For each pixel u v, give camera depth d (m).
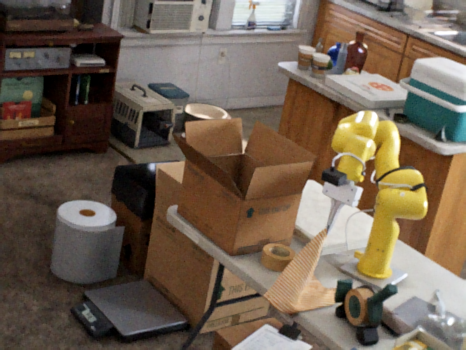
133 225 4.500
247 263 3.249
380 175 3.294
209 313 3.666
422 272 3.423
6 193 5.113
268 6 6.929
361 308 2.893
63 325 4.041
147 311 4.167
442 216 4.476
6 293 4.192
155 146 6.121
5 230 4.730
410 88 4.389
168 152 6.065
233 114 6.982
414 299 3.218
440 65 4.411
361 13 6.808
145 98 6.077
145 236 4.478
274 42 7.076
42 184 5.300
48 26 5.299
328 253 3.427
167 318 4.143
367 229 3.601
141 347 3.992
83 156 5.769
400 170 3.291
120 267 4.589
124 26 6.299
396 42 6.616
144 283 4.386
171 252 4.253
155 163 4.709
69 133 5.632
